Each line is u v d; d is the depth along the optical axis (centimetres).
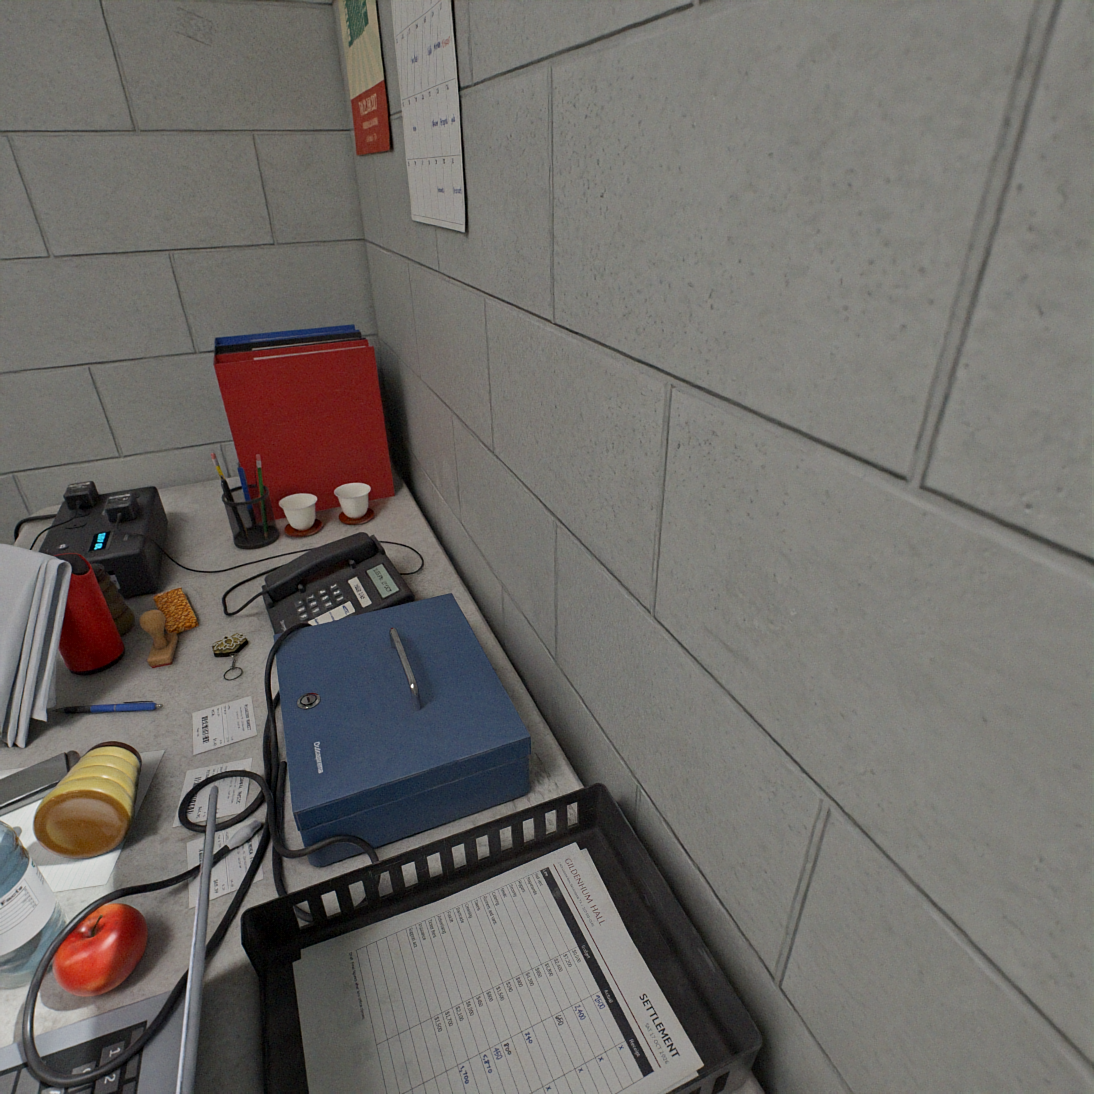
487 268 76.4
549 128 55.3
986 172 24.4
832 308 32.1
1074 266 22.4
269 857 68.4
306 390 126.9
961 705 30.0
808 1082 48.6
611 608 63.8
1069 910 27.3
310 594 104.4
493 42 62.1
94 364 137.5
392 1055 52.3
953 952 33.4
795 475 36.8
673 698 55.8
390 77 98.5
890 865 36.3
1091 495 23.4
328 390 128.6
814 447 35.1
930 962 35.0
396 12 87.9
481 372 86.8
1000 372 25.4
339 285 148.6
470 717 72.7
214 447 153.7
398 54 90.8
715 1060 51.7
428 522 145.5
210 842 44.0
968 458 27.3
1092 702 24.8
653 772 62.6
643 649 59.2
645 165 43.9
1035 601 26.0
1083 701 25.1
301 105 131.6
